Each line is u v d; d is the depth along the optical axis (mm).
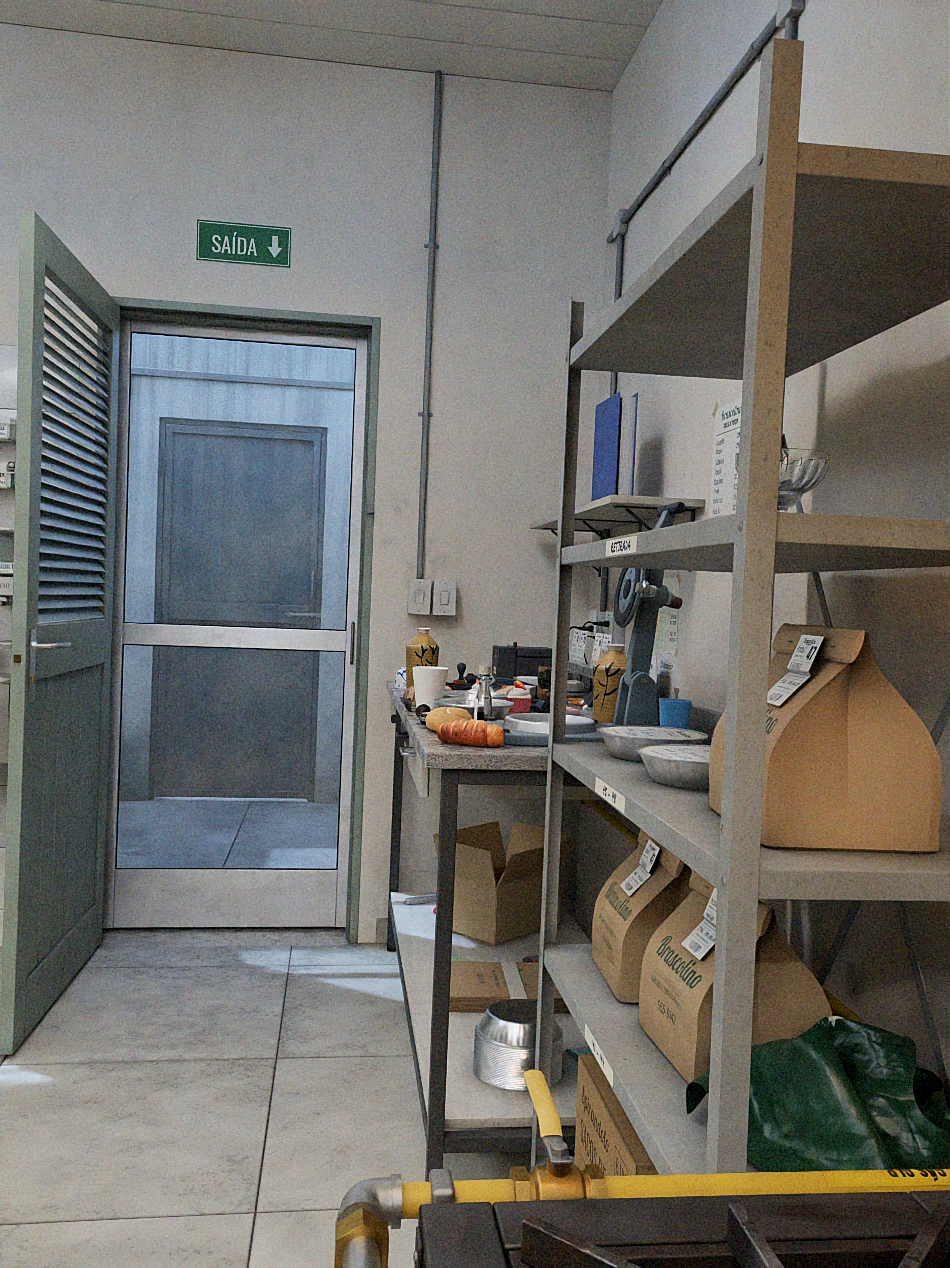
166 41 3368
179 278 3409
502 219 3534
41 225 2597
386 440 3514
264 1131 2316
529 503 3584
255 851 4749
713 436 2464
